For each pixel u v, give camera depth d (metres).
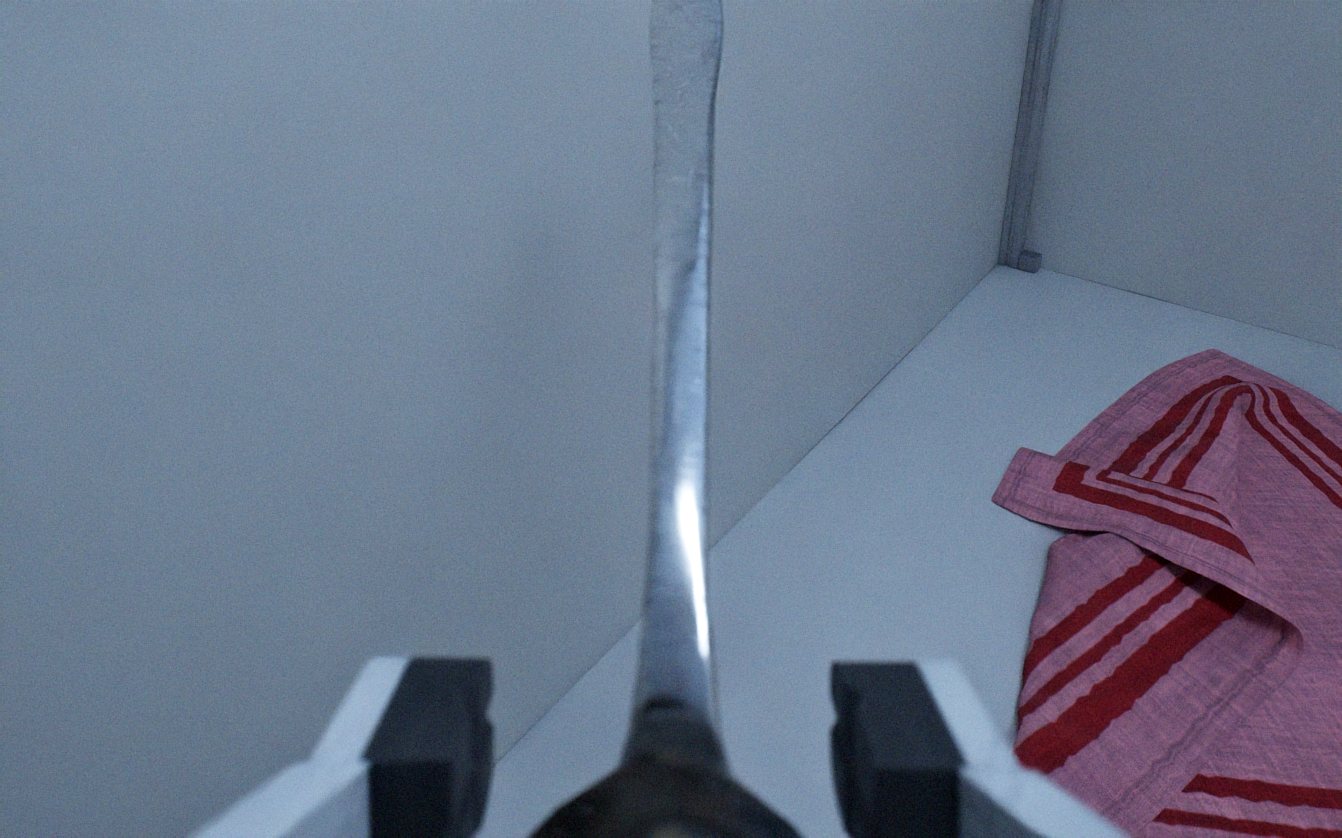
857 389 0.582
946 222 0.644
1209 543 0.419
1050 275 0.759
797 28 0.401
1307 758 0.338
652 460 0.097
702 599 0.085
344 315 0.243
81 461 0.196
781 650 0.399
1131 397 0.572
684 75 0.175
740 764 0.348
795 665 0.391
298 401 0.238
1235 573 0.400
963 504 0.485
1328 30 0.559
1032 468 0.502
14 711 0.199
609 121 0.312
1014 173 0.744
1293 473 0.492
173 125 0.194
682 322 0.115
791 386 0.495
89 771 0.217
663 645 0.082
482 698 0.082
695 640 0.082
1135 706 0.360
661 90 0.170
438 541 0.296
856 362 0.568
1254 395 0.544
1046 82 0.706
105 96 0.182
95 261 0.188
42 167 0.176
